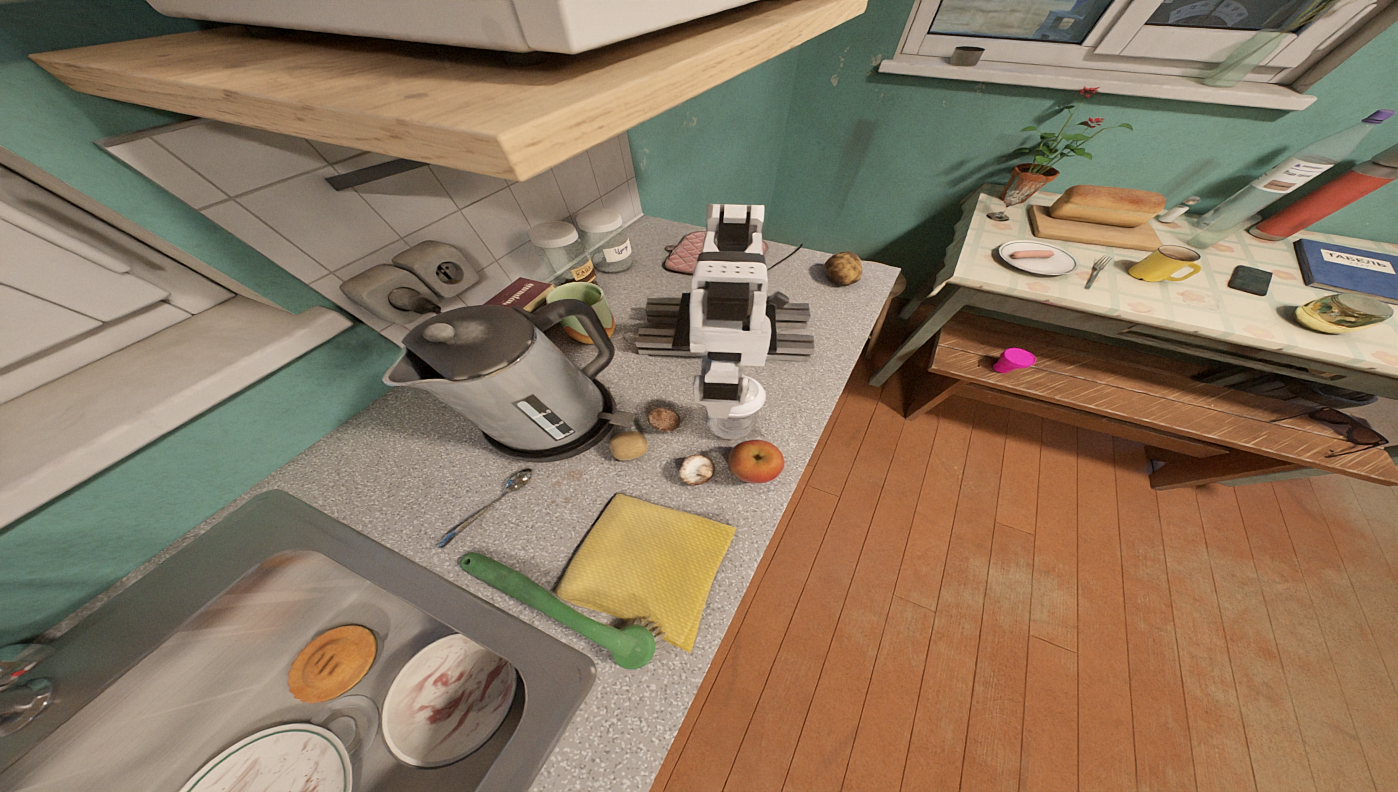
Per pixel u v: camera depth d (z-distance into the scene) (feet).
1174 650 3.418
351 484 1.509
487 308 1.150
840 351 1.951
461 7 0.564
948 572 3.827
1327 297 2.643
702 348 0.872
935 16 3.516
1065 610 3.615
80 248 1.051
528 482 1.511
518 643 1.173
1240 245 3.417
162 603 1.245
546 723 1.057
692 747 3.035
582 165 2.116
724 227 1.076
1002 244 3.443
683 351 1.890
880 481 4.438
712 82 0.816
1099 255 3.328
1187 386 3.604
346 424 1.686
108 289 1.139
